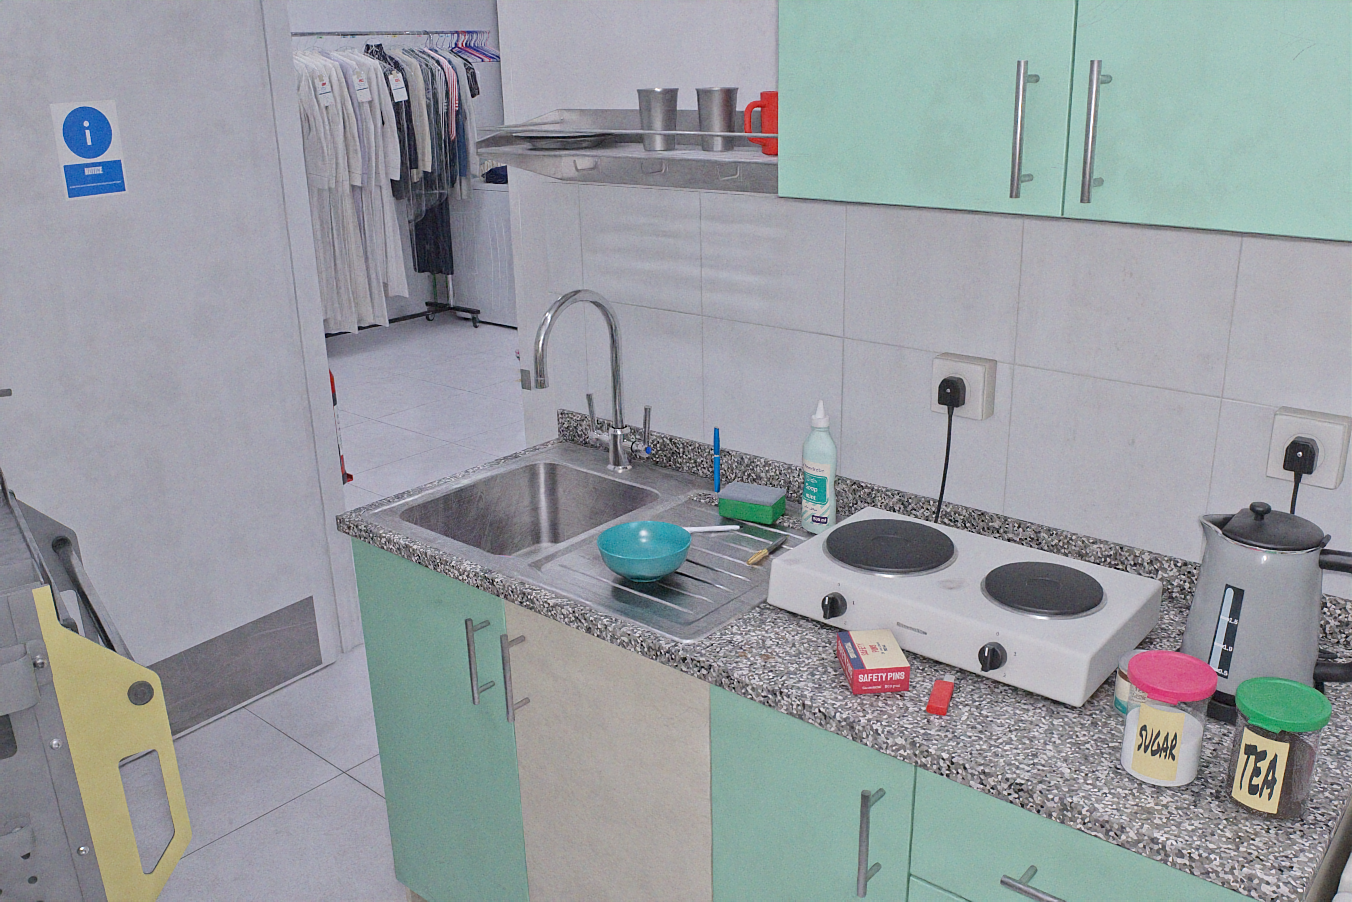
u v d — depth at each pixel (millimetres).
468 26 7851
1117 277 1567
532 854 1923
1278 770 1119
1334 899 1123
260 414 2989
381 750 2173
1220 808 1164
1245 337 1476
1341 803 1162
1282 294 1432
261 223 2888
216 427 2892
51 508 2587
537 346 1968
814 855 1483
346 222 6722
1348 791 1181
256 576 3068
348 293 6778
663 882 1707
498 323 7565
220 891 2402
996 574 1518
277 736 2975
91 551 2682
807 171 1507
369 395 6079
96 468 2657
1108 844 1191
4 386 2454
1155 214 1231
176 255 2721
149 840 2568
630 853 1742
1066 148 1279
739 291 2006
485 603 1816
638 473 2169
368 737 2965
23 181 2407
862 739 1348
